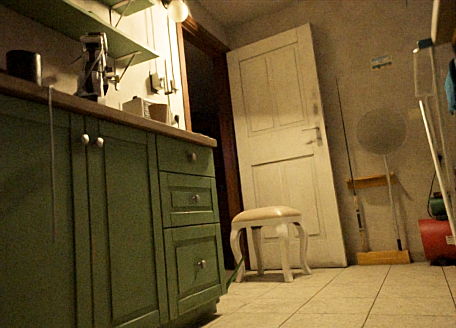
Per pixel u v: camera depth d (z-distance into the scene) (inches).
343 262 112.84
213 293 68.13
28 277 37.92
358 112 122.13
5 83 37.88
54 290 40.19
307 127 121.54
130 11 87.27
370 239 117.17
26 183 39.27
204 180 71.91
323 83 127.87
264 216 103.52
